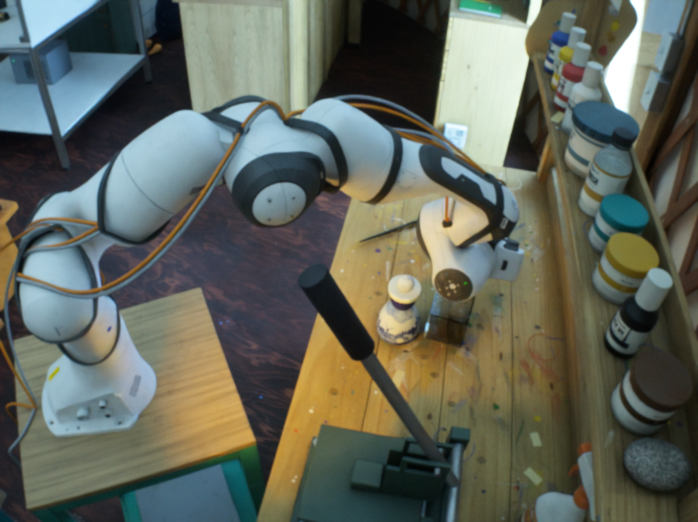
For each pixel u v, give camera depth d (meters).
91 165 3.037
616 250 0.669
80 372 0.841
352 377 1.038
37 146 3.188
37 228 0.691
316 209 2.789
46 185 2.898
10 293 2.285
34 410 0.910
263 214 0.664
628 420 0.547
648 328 0.584
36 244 0.689
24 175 2.967
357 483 0.744
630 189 0.870
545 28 1.267
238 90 2.943
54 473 0.833
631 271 0.648
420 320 1.142
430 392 1.016
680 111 1.519
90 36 3.865
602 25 1.223
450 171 0.803
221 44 2.767
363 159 0.730
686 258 1.213
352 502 0.748
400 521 0.728
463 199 0.832
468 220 0.898
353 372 1.046
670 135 1.496
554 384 1.028
